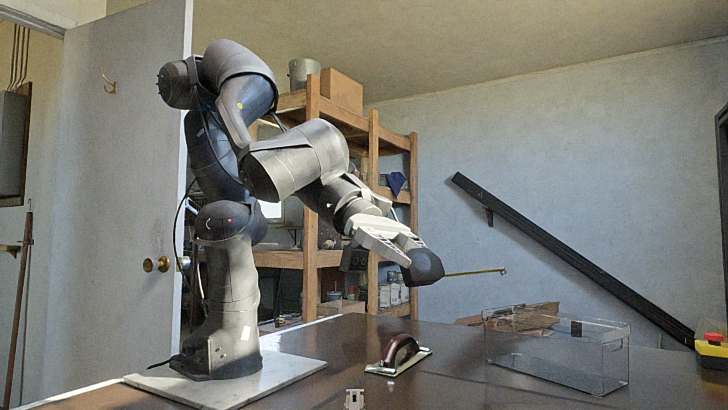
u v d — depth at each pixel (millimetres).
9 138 2150
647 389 841
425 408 742
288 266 2494
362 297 3224
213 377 848
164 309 1504
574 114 3212
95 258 1694
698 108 2803
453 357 1058
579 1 2361
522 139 3409
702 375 928
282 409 734
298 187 654
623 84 3049
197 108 881
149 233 1567
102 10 2073
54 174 1958
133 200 1620
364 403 724
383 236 573
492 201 3408
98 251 1689
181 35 1571
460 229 3640
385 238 570
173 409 731
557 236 3218
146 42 1656
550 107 3310
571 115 3223
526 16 2526
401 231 638
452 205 3694
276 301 4513
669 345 2799
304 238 2441
